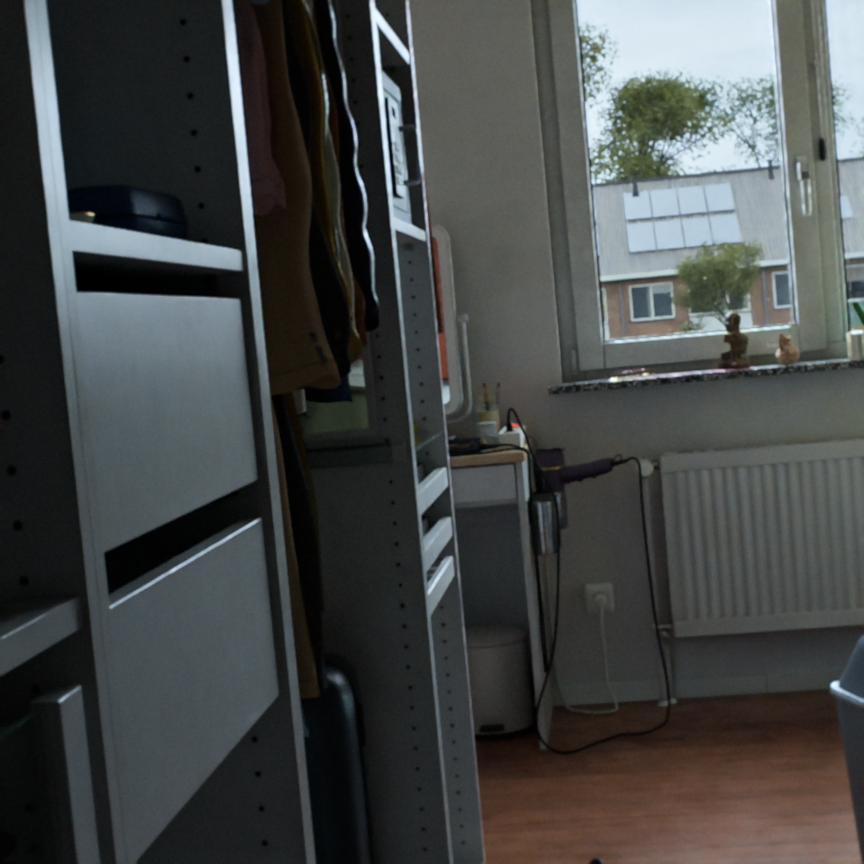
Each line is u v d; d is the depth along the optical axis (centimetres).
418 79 431.7
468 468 392.1
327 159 200.4
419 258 286.7
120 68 138.1
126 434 101.9
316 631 187.5
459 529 440.1
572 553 437.2
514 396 435.6
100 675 91.1
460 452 398.3
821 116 430.5
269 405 142.0
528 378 434.8
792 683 432.2
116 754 92.7
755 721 405.2
